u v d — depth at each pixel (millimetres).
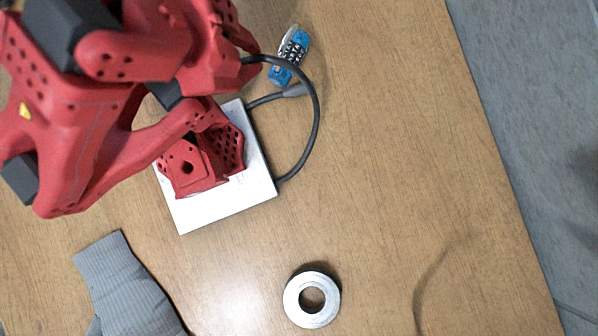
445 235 348
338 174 351
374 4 359
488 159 351
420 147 352
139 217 350
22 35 120
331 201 350
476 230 348
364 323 344
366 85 355
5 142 173
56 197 174
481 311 345
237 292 346
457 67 356
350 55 357
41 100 129
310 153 352
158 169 317
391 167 351
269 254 348
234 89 208
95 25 116
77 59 117
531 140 313
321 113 354
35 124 153
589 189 268
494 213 349
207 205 333
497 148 352
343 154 352
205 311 346
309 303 346
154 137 206
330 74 356
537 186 325
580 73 243
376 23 358
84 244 349
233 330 345
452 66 356
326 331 344
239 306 346
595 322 311
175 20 150
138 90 215
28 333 345
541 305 345
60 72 121
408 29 358
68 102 126
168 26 150
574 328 340
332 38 358
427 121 353
